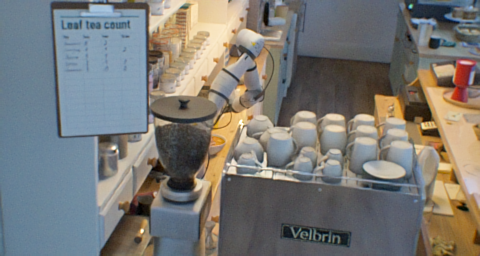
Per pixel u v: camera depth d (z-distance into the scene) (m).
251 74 2.909
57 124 1.720
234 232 1.993
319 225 1.943
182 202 2.126
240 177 1.924
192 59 3.161
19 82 1.783
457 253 2.495
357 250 1.954
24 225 1.945
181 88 2.910
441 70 3.809
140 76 1.729
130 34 1.682
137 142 2.339
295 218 1.946
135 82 1.731
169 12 2.582
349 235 1.938
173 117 1.972
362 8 8.044
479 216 2.357
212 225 2.430
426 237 2.129
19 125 1.830
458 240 2.582
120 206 2.069
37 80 1.774
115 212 2.045
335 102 6.753
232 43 5.204
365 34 8.150
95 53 1.677
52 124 1.815
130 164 2.183
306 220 1.943
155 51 2.963
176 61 3.061
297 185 1.907
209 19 4.075
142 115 1.769
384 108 3.933
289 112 6.410
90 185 1.867
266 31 5.515
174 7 2.666
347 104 6.715
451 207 2.828
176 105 2.068
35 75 1.769
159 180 2.214
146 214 2.538
